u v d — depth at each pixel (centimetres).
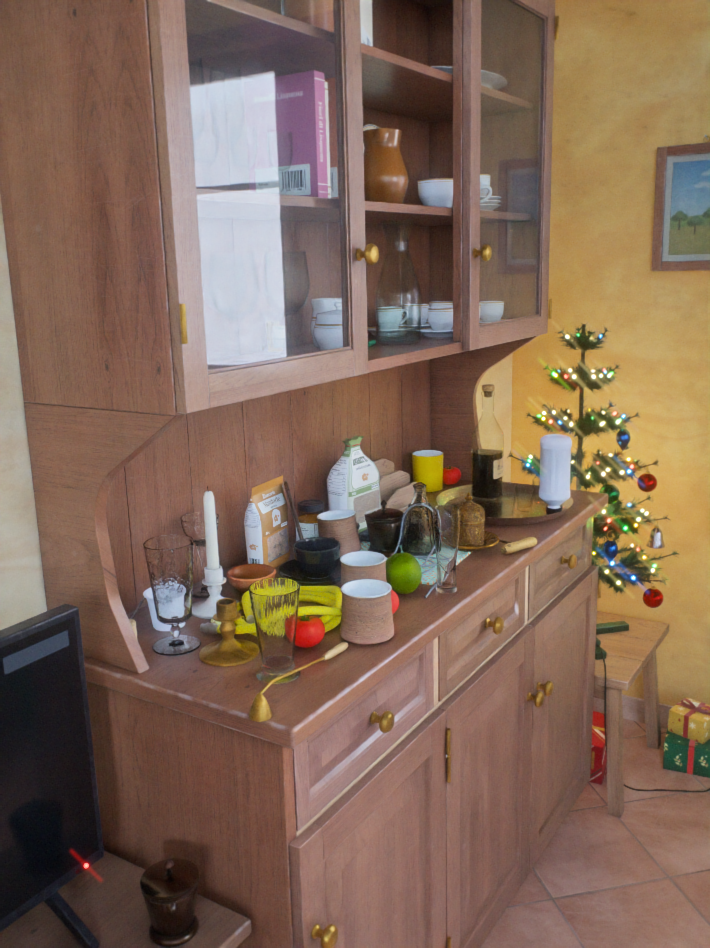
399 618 147.9
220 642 135.7
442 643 155.9
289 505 189.9
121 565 150.7
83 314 120.8
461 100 173.5
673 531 271.0
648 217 256.0
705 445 260.7
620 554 281.6
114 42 107.9
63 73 113.6
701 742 258.3
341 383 202.1
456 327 184.1
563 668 210.2
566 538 207.8
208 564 151.7
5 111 120.8
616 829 235.3
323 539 170.1
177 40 106.5
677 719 262.7
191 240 112.0
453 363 233.7
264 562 170.8
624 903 208.4
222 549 172.7
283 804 119.7
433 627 145.1
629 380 268.7
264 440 180.3
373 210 154.7
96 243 116.7
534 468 242.2
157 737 131.1
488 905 185.4
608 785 240.7
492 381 276.0
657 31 244.7
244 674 129.2
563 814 222.1
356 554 157.0
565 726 216.3
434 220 198.2
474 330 184.6
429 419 240.3
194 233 112.3
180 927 118.2
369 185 172.7
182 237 110.6
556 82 262.0
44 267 123.1
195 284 113.4
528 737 193.9
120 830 140.8
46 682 115.7
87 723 122.5
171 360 113.9
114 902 126.8
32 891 117.3
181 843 133.2
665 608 277.4
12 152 121.7
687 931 199.3
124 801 138.7
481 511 178.5
